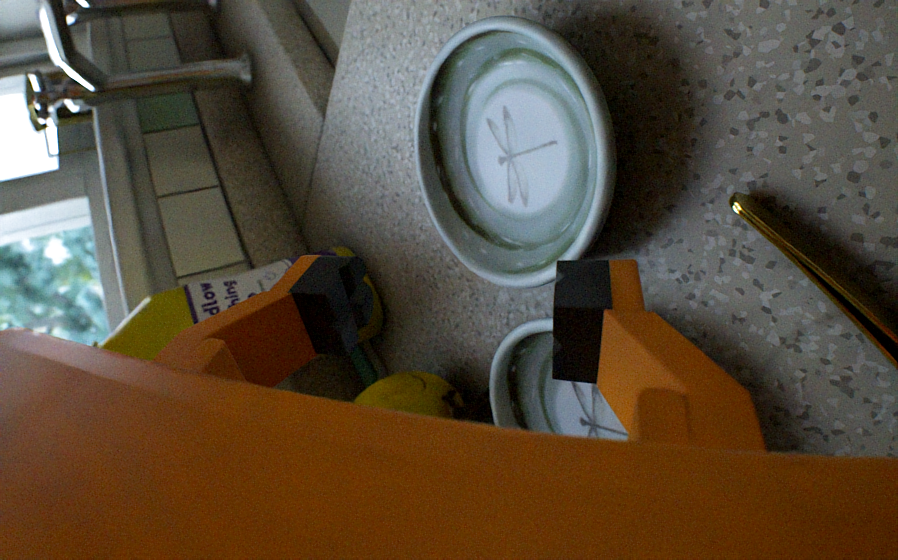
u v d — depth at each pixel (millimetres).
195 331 83
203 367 73
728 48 93
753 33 87
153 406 55
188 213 435
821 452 91
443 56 158
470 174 183
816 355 90
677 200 117
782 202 91
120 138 438
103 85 400
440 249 234
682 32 102
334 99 303
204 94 522
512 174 163
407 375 236
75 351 73
